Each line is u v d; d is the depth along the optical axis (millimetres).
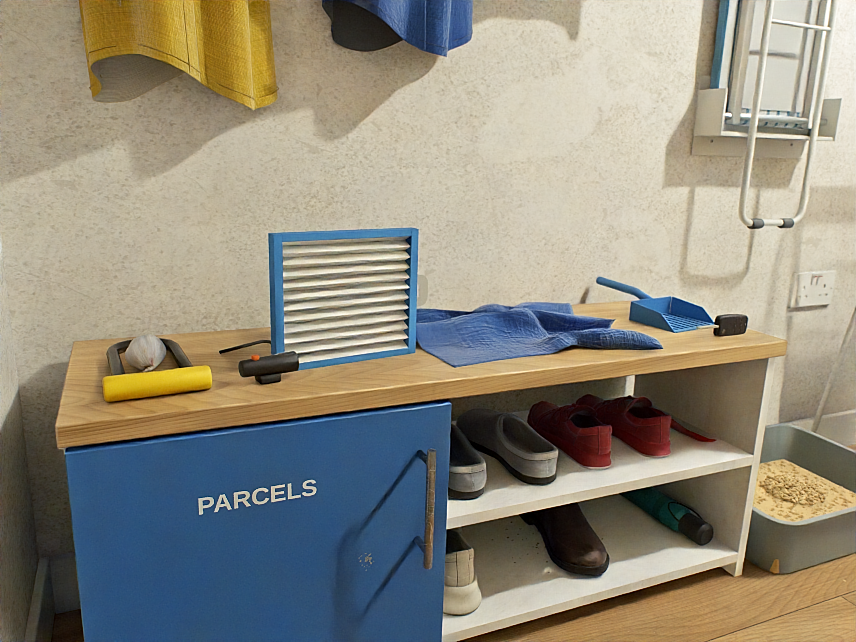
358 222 1190
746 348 1131
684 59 1387
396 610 961
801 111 1493
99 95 987
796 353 1733
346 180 1165
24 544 985
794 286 1660
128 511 778
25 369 1034
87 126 993
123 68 989
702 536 1268
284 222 1139
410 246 984
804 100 1489
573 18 1266
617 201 1402
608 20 1296
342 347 972
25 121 961
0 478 854
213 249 1103
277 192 1123
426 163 1216
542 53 1257
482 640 1095
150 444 770
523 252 1339
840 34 1543
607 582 1171
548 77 1273
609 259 1427
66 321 1041
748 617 1170
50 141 979
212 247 1102
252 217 1116
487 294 1328
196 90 1040
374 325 996
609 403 1284
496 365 981
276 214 1131
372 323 991
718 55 1381
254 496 835
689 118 1427
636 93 1360
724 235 1542
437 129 1209
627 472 1144
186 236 1082
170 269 1084
